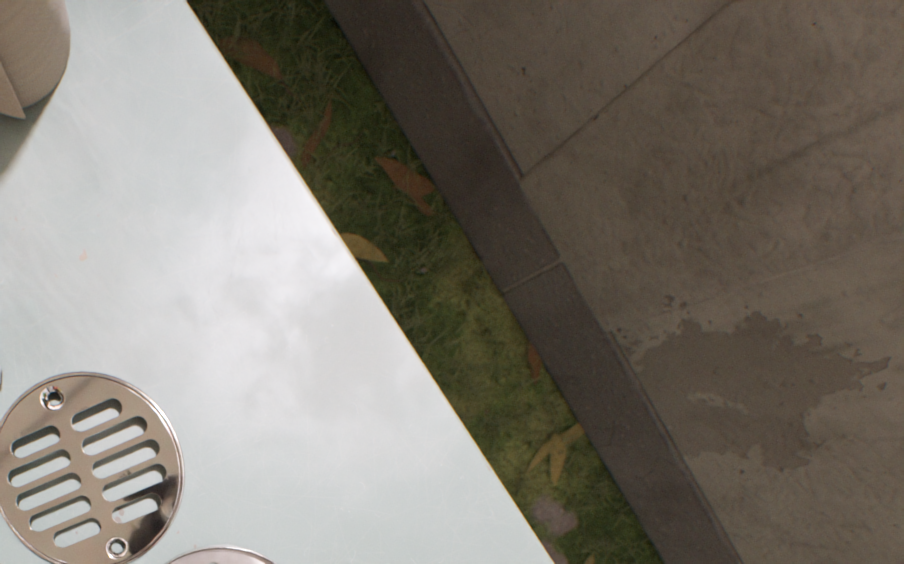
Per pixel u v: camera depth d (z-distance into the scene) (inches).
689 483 32.97
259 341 9.52
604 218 26.37
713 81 19.46
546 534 40.10
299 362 9.59
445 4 26.19
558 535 40.10
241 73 33.39
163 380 9.72
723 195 21.53
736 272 22.98
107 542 10.04
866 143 17.27
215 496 10.22
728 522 32.56
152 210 9.04
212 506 10.27
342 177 34.66
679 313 26.44
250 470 10.08
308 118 33.86
